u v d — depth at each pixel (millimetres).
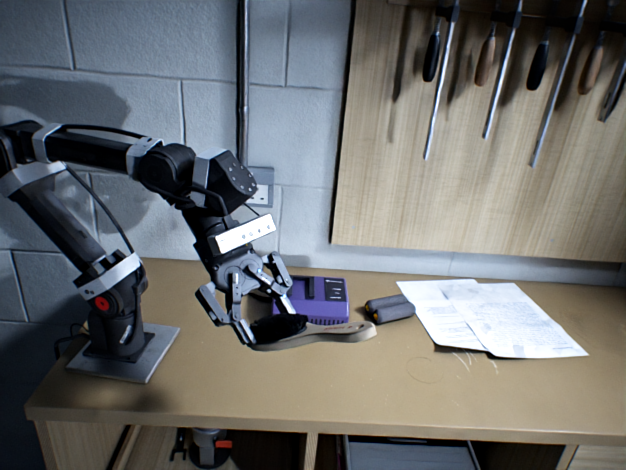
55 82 957
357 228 1094
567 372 869
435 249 1122
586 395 817
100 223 1101
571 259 1159
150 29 914
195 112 987
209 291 604
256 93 971
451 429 731
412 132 993
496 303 1068
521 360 891
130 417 712
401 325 964
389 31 904
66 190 1063
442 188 1051
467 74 941
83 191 1064
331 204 1086
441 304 1046
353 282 1108
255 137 1013
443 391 798
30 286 1178
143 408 714
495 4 868
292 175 1053
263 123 999
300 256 1147
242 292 628
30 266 1152
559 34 909
